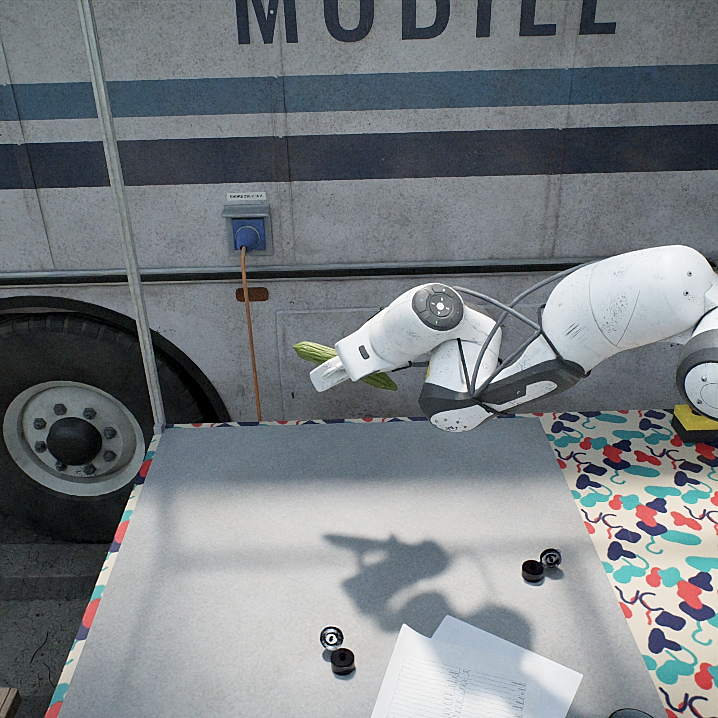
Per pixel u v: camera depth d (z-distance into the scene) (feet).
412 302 3.268
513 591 3.940
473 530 4.365
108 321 7.213
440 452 5.056
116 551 4.304
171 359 7.405
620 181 6.230
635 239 6.478
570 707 3.327
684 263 2.574
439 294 3.280
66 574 7.987
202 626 3.789
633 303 2.651
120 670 3.566
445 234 6.450
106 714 3.359
